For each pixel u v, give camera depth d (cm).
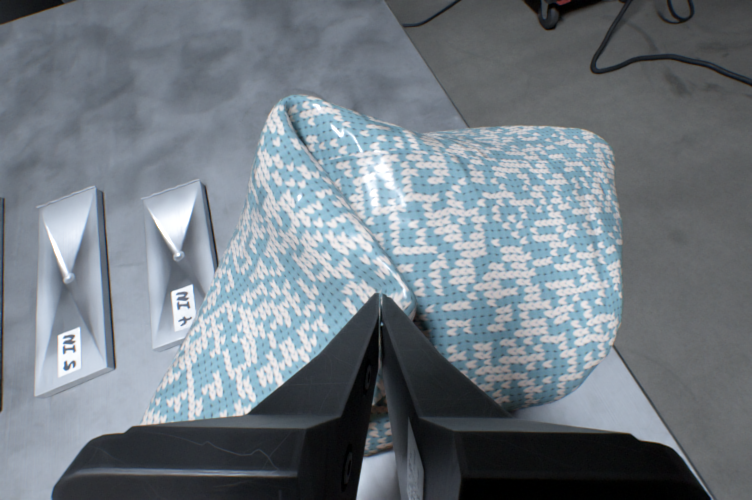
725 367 100.0
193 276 22.9
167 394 16.7
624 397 18.1
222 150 28.1
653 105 140.2
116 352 22.0
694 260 113.4
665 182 125.8
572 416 18.0
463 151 17.3
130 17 37.3
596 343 16.2
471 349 15.8
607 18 163.3
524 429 5.2
